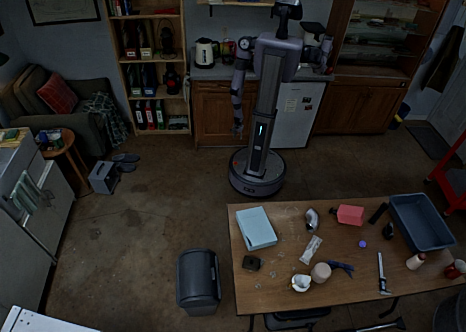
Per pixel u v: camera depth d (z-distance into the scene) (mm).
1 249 1374
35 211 1733
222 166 2768
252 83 2352
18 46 2353
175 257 2085
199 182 2609
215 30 2501
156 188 2536
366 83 2643
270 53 1565
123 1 2003
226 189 2565
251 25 2491
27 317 978
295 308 1180
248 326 1771
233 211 1520
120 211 2344
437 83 3033
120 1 1999
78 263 2001
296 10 1542
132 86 2600
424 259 1244
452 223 2395
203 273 1530
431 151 3089
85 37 2417
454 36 2630
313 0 2347
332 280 1273
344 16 2186
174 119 3113
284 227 1464
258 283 1253
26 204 1584
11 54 2258
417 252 1350
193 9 2339
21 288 1511
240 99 2010
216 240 2199
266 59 1588
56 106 2373
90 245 2110
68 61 2572
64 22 2269
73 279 1914
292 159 2884
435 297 1917
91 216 2294
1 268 1356
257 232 1380
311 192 2587
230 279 1988
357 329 1738
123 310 1796
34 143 1784
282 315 1475
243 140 2930
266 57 1579
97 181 2304
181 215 2346
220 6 2339
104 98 2699
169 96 2711
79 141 2432
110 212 2332
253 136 2028
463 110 2940
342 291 1238
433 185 2719
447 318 1647
